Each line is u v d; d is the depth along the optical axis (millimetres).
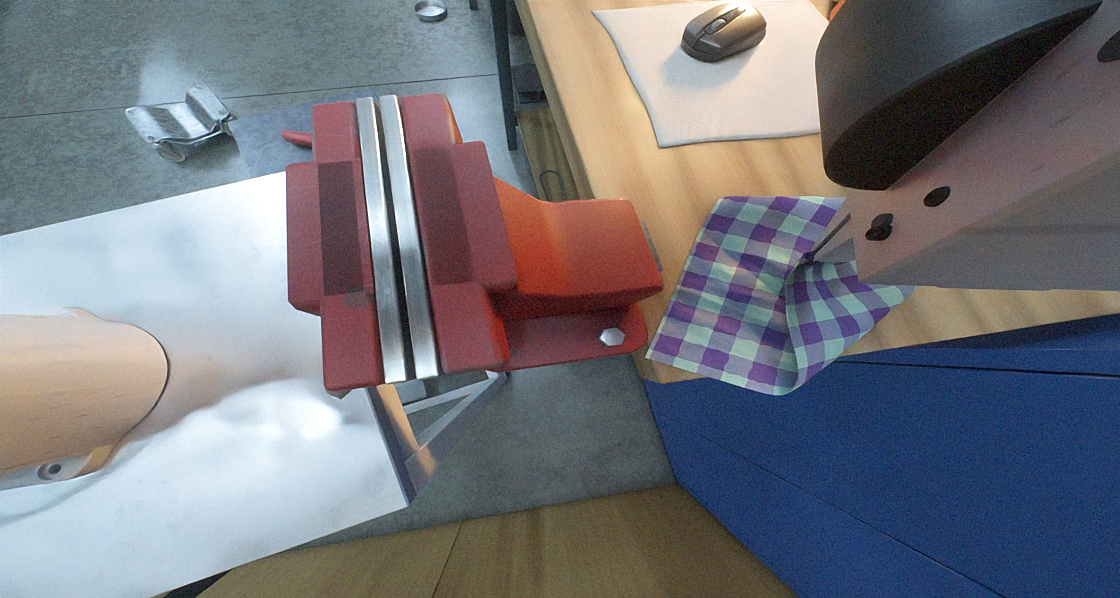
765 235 225
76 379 185
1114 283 65
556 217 147
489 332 81
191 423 216
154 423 216
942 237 63
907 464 302
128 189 1235
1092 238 54
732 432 584
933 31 57
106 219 260
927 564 306
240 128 538
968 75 53
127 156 1280
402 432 245
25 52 1435
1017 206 50
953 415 258
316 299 82
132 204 1216
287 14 1543
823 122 80
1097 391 188
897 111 61
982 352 233
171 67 1426
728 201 227
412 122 100
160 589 189
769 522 539
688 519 782
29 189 1226
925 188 69
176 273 248
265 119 545
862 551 373
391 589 686
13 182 1234
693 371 198
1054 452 210
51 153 1277
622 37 285
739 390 533
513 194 126
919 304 216
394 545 851
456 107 1391
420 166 95
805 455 424
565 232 145
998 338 260
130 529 197
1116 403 183
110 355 204
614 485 963
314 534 198
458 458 976
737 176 245
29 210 1199
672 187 240
